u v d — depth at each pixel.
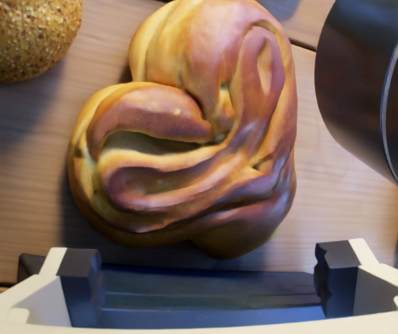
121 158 0.214
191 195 0.235
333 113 0.246
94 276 0.122
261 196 0.263
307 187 0.346
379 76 0.205
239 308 0.204
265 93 0.261
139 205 0.221
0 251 0.204
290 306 0.224
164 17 0.249
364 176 0.388
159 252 0.267
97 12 0.246
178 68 0.237
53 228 0.225
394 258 0.413
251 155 0.261
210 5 0.249
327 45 0.240
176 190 0.235
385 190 0.406
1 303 0.095
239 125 0.250
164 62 0.237
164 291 0.208
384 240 0.404
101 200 0.219
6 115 0.211
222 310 0.198
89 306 0.117
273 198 0.272
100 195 0.217
